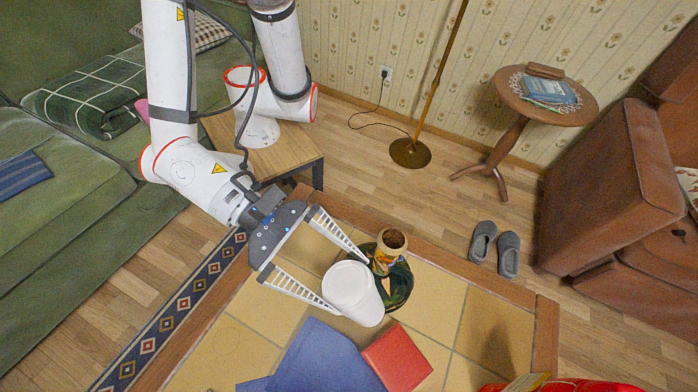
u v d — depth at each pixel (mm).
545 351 573
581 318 1202
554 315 618
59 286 951
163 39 440
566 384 342
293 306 591
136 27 1369
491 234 1342
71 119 974
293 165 873
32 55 1139
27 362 970
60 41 1199
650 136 994
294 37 577
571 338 1150
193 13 466
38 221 823
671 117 1103
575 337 1153
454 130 1780
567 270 1155
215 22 1443
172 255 1239
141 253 1234
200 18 1419
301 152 909
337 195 1503
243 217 415
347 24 1618
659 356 1131
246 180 430
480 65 1444
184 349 530
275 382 503
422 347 562
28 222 813
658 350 1145
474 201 1546
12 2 1034
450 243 1377
